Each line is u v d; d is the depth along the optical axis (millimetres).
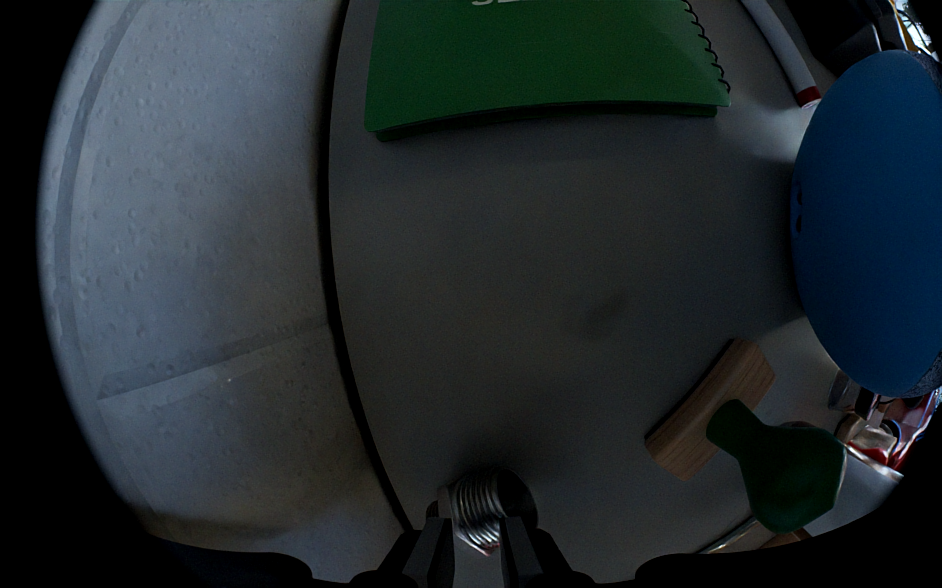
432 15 90
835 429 68
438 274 95
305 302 89
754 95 92
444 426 91
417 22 90
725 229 89
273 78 74
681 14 84
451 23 89
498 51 87
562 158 95
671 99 82
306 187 98
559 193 94
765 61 92
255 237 68
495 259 94
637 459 85
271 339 68
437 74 87
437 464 89
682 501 79
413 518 87
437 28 89
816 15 67
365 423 104
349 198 98
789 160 88
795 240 70
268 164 76
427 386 92
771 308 85
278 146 81
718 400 68
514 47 86
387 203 97
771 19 79
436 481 89
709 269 89
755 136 90
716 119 92
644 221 92
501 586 79
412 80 88
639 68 83
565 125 95
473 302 93
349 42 105
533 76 85
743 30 94
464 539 54
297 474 53
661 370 87
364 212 98
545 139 96
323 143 112
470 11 89
